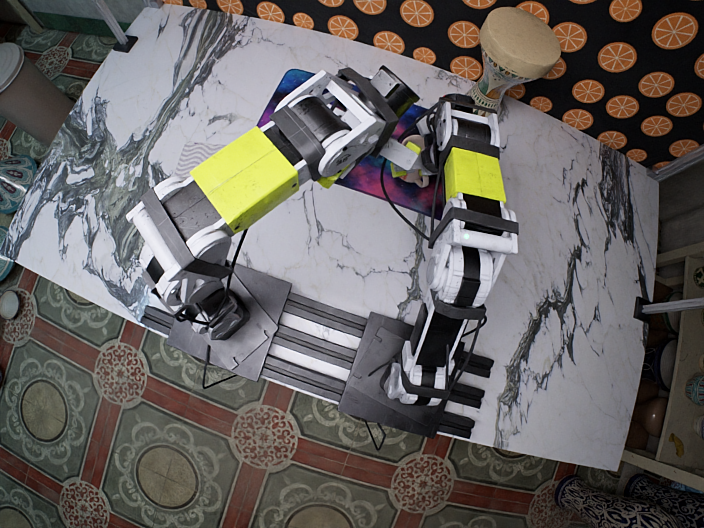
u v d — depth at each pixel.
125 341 1.428
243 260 0.728
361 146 0.334
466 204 0.389
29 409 1.314
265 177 0.296
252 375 0.642
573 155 0.846
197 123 0.782
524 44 0.563
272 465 1.382
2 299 1.374
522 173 0.819
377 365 0.654
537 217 0.799
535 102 0.844
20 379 1.336
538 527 1.391
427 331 0.472
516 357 0.731
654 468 1.038
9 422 1.287
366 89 0.329
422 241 0.764
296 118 0.304
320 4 0.764
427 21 0.725
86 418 1.340
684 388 1.087
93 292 0.687
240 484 1.353
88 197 0.727
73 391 1.357
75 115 0.766
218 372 1.441
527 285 0.764
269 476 1.371
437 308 0.421
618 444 0.706
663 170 0.827
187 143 0.757
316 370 0.697
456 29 0.719
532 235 0.789
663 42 0.518
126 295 0.693
